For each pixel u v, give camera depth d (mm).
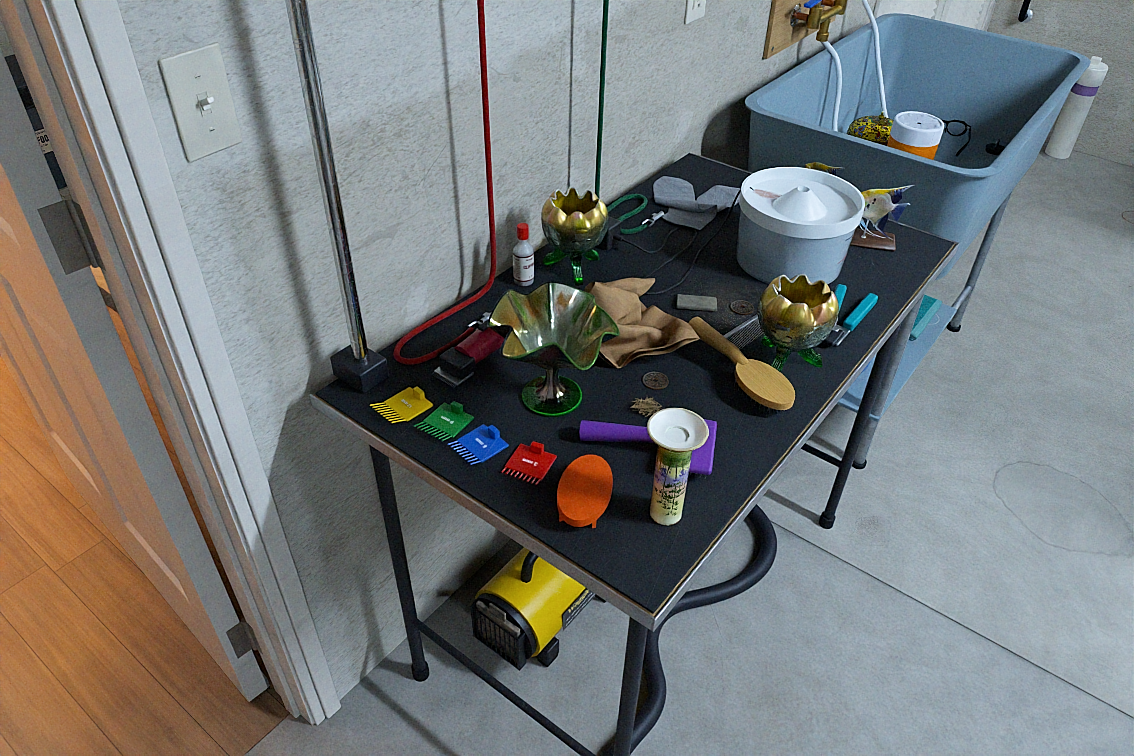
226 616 1457
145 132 842
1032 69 2152
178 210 908
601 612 1803
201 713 1609
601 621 1786
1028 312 2694
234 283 1026
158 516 1272
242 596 1357
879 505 2050
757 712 1633
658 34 1557
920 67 2319
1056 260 2943
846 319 1293
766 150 1801
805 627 1782
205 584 1383
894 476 2126
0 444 2154
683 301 1335
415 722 1605
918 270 1436
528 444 1095
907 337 1872
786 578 1879
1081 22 3395
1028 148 1908
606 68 1469
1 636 1726
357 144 1090
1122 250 3007
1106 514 2038
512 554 1918
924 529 1994
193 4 841
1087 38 3411
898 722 1621
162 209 892
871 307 1334
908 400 2352
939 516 2026
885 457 2178
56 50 762
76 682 1651
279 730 1587
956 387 2399
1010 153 1620
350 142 1080
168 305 955
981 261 2441
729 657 1725
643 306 1318
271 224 1034
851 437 1806
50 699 1622
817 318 1125
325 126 939
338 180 1090
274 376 1144
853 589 1859
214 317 1005
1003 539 1974
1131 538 1981
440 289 1356
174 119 876
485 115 1177
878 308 1346
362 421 1122
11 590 1813
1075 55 2072
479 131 1271
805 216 1351
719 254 1463
